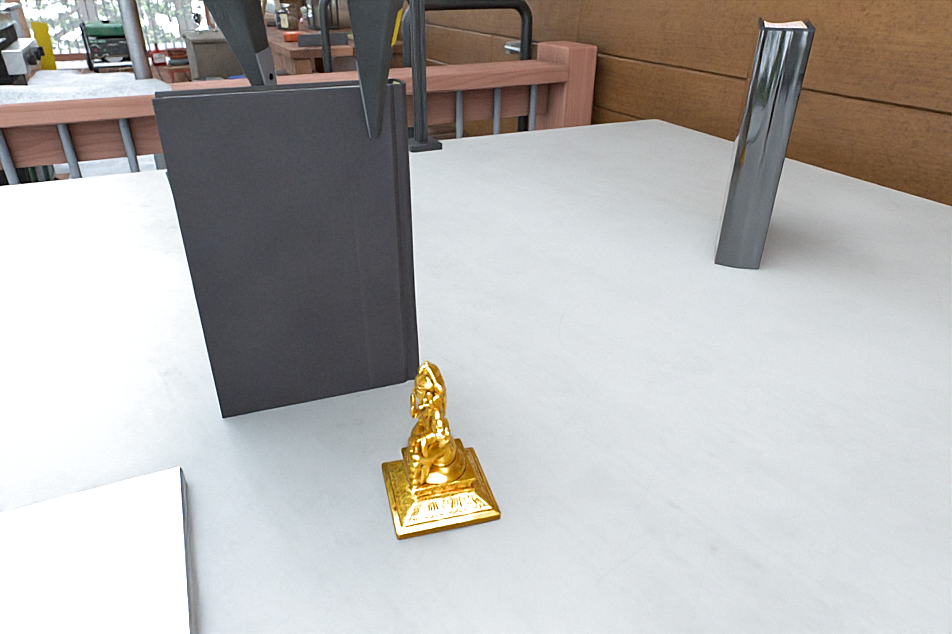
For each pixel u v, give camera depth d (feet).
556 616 1.049
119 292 2.090
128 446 1.415
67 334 1.848
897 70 3.235
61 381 1.637
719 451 1.412
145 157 13.618
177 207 1.258
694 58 4.386
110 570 1.077
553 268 2.270
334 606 1.063
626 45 4.964
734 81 4.130
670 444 1.433
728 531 1.211
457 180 3.208
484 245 2.456
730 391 1.614
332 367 1.544
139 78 4.130
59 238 2.508
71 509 1.198
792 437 1.456
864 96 3.407
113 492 1.237
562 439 1.446
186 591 1.041
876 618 1.051
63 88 3.716
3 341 1.812
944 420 1.515
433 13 7.967
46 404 1.550
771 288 2.137
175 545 1.124
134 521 1.172
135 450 1.403
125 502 1.214
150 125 4.116
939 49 3.052
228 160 1.252
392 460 1.381
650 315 1.966
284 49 8.090
